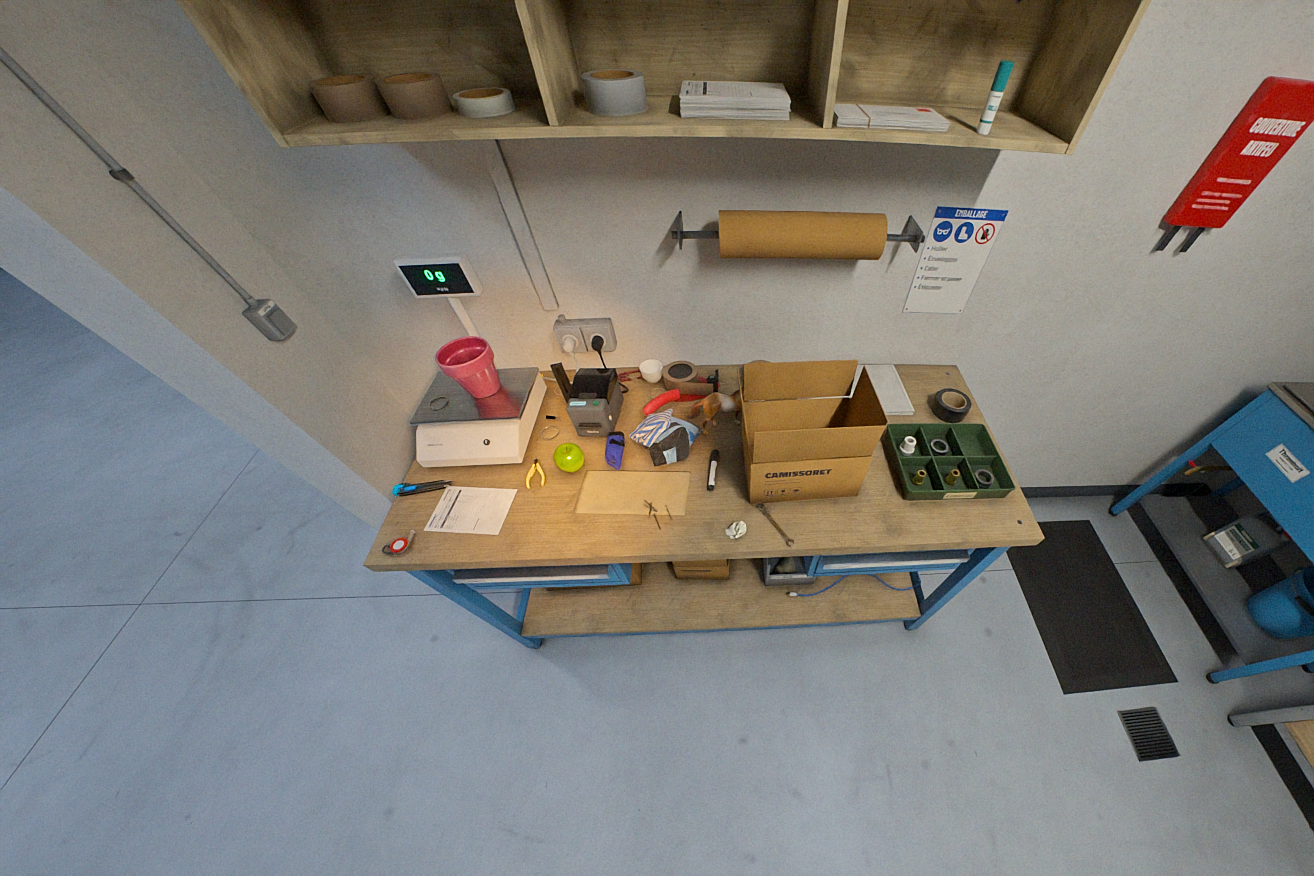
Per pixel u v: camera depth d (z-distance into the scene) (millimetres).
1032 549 2053
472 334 1113
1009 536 1055
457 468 1121
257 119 775
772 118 711
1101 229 1073
